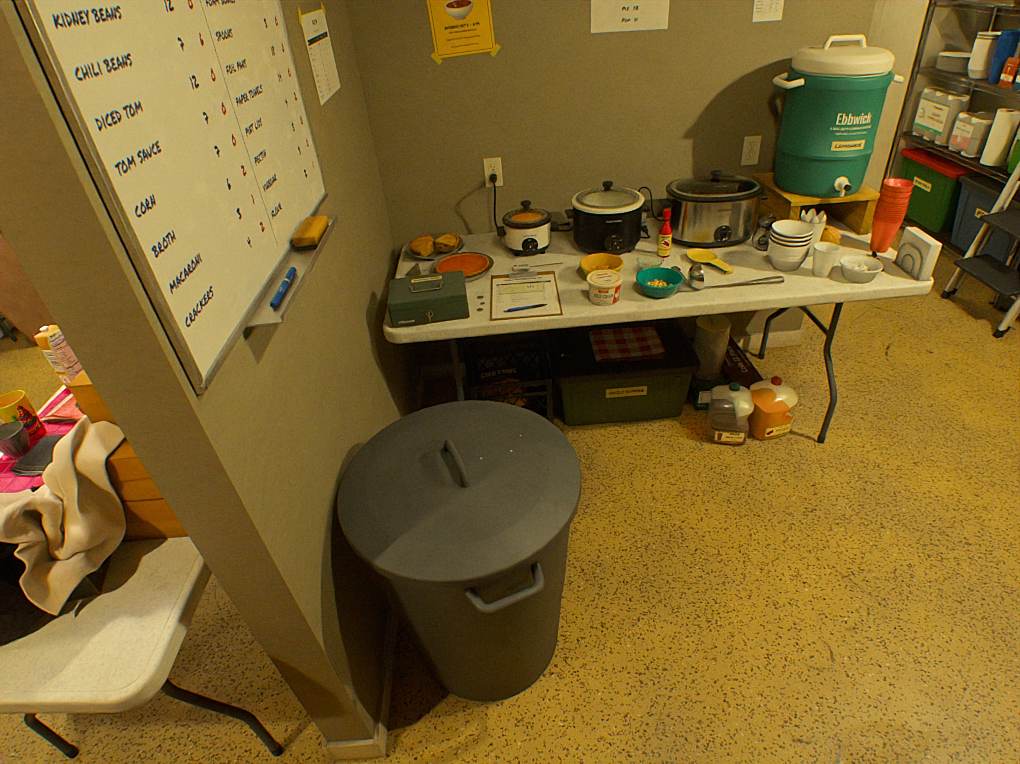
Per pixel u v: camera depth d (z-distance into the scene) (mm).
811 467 2176
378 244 2106
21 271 3534
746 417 2306
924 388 2492
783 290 1818
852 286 1807
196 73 837
